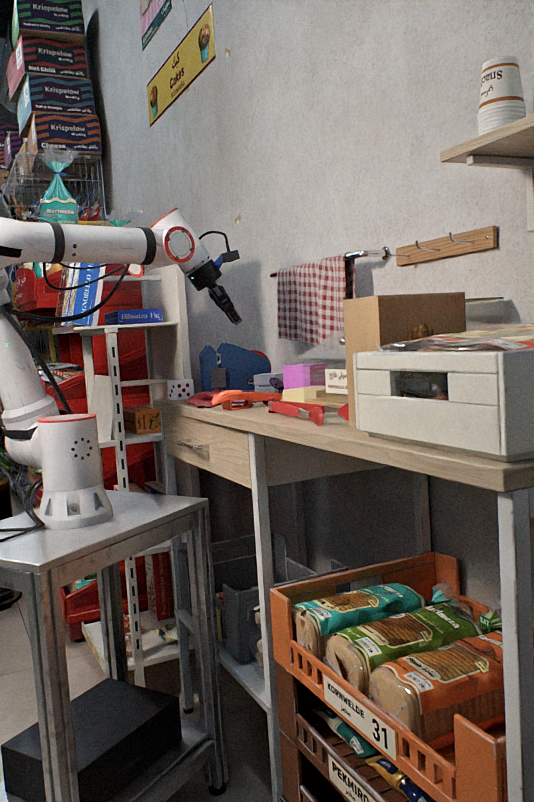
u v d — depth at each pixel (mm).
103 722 1469
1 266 1337
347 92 1680
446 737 1007
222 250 2477
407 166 1502
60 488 1380
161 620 2215
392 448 901
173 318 2013
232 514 2636
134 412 1948
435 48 1388
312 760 1248
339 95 1712
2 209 3687
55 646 1194
